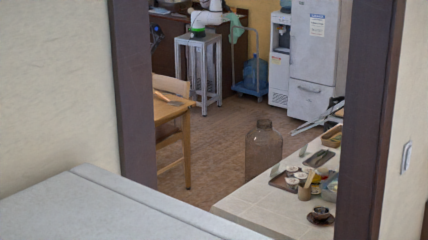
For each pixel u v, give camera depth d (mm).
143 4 955
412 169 2347
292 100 5728
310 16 5316
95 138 962
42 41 837
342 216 2155
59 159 913
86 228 748
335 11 5144
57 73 871
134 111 998
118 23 923
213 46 6133
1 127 818
